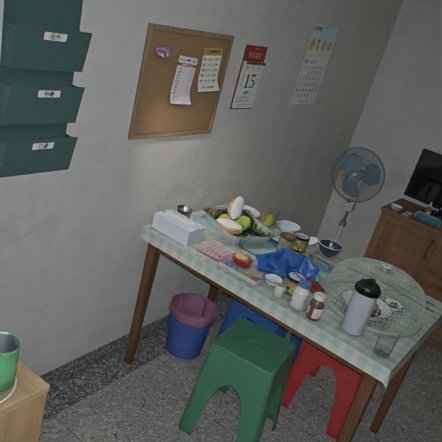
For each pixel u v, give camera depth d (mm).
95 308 2559
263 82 2858
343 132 3996
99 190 2235
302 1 2822
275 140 3234
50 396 2506
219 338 2399
